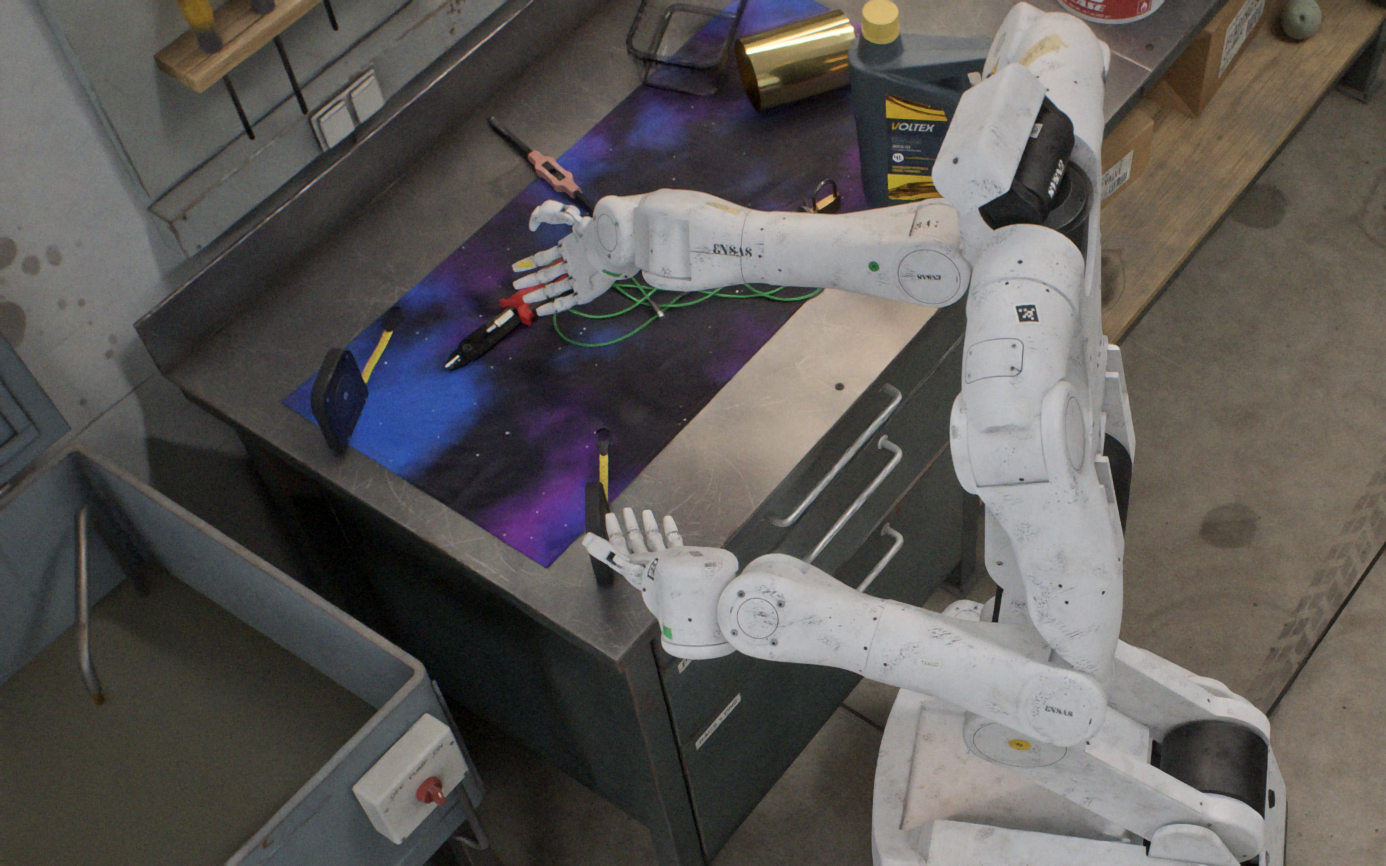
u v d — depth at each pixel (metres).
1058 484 1.612
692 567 1.745
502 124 2.546
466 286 2.415
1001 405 1.590
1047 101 1.682
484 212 2.482
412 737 2.094
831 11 2.565
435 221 2.470
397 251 2.441
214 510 2.600
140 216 2.231
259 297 2.393
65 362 2.248
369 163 2.443
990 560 2.062
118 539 2.352
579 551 2.216
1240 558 3.332
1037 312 1.613
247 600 2.282
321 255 2.432
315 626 2.189
